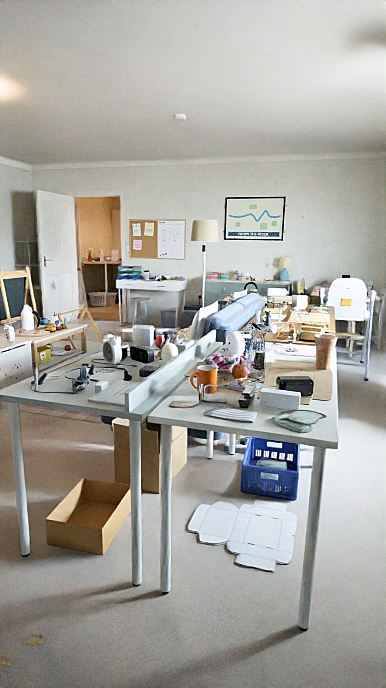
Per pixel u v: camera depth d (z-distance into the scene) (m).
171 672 1.381
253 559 1.869
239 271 6.569
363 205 5.877
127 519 2.137
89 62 3.012
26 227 7.233
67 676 1.363
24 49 2.824
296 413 1.488
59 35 2.622
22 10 2.343
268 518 2.150
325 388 1.799
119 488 2.217
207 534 2.024
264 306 4.212
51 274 6.760
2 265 6.781
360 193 5.856
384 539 2.025
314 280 6.276
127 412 1.518
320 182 5.972
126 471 2.409
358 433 3.162
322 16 2.350
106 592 1.691
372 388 4.164
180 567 1.828
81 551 1.911
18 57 2.950
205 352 2.366
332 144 5.337
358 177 5.821
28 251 6.811
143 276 7.048
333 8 2.268
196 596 1.680
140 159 6.538
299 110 4.006
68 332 4.539
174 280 6.570
